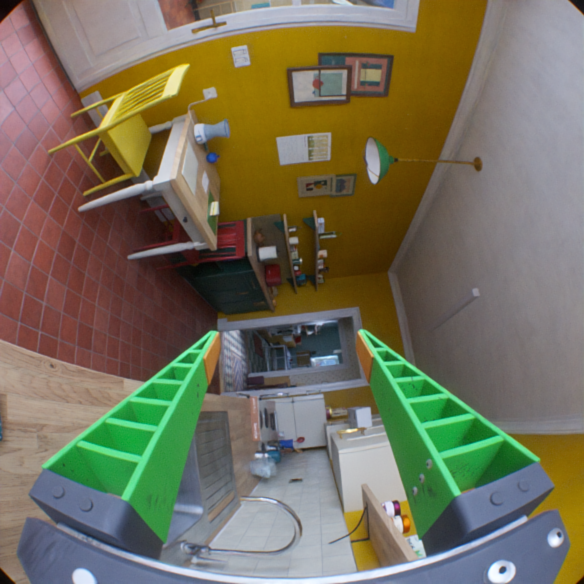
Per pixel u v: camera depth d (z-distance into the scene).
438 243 2.813
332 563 0.576
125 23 0.840
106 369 1.593
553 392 1.191
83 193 1.447
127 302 1.992
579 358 0.983
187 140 1.513
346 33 1.178
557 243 1.135
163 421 0.083
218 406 1.214
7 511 0.133
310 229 3.239
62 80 0.956
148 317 2.302
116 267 1.869
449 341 2.785
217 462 1.053
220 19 1.014
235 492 1.153
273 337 8.722
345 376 5.929
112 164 1.774
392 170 2.407
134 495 0.053
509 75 1.034
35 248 1.036
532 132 1.081
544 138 0.998
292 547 0.558
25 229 0.947
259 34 1.161
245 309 4.260
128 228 2.061
